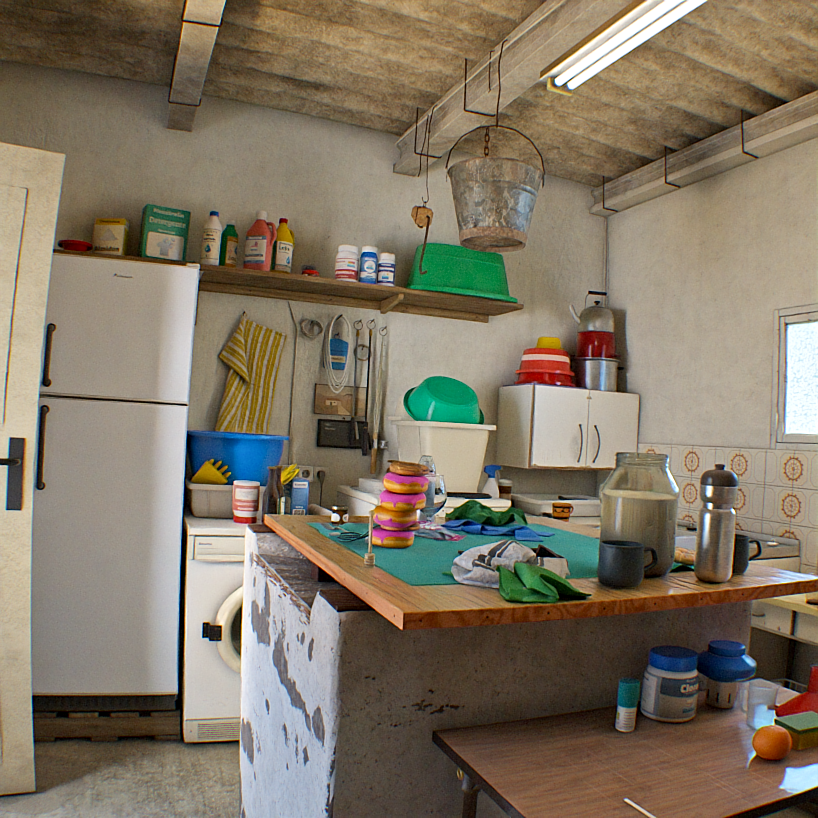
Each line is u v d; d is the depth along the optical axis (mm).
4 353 1995
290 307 3432
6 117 2951
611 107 3142
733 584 1320
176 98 2897
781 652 2673
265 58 2936
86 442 2447
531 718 1271
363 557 1473
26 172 2021
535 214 3957
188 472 3248
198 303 3281
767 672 2641
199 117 3282
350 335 3471
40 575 2373
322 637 1222
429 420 3216
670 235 3606
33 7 2467
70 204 3064
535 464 3507
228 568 2587
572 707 1325
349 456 3537
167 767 2325
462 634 1240
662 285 3650
